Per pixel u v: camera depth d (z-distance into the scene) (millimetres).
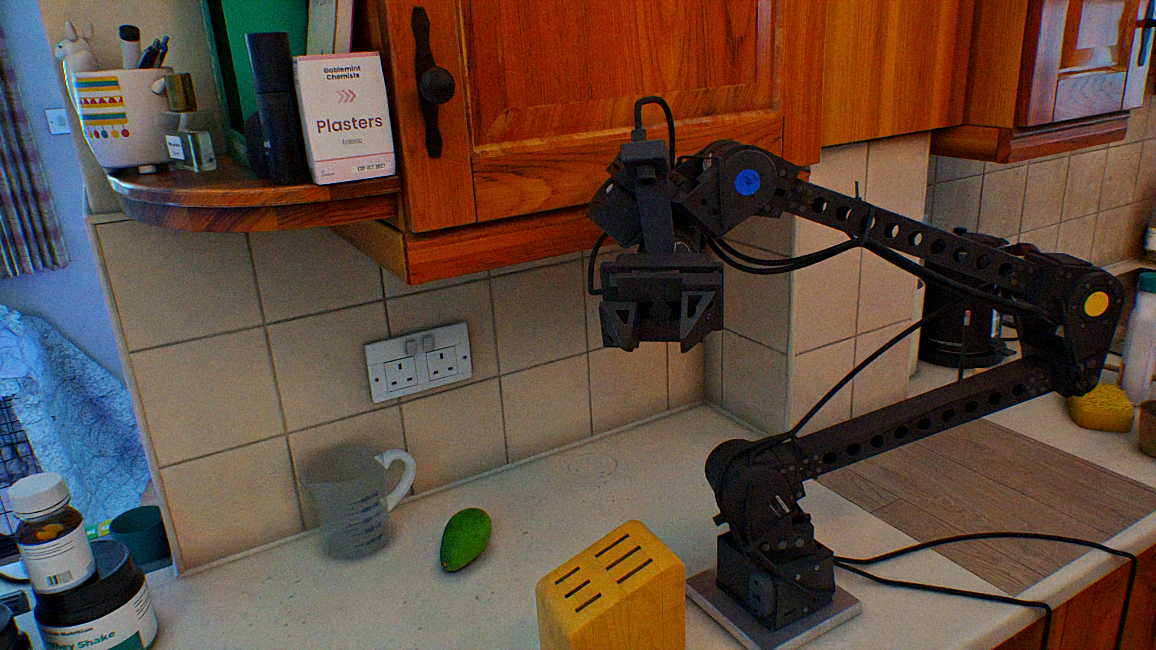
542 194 783
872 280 1255
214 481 1023
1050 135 1218
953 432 1276
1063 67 1170
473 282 1134
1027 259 842
